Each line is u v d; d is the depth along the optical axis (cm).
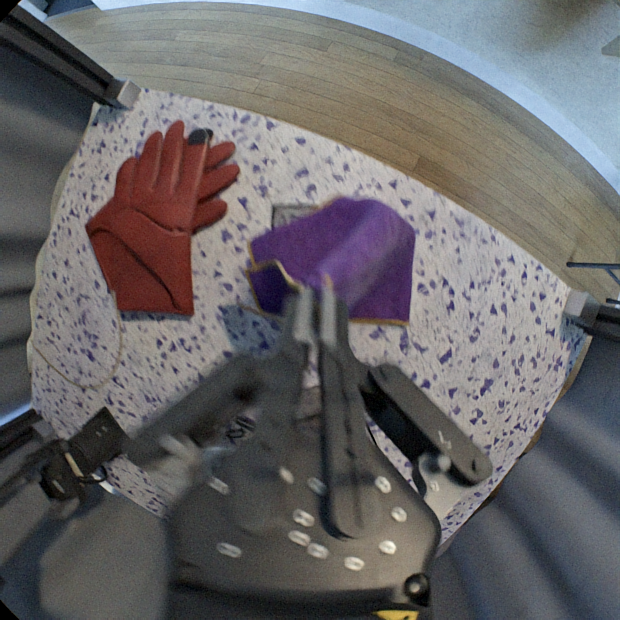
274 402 8.6
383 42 92.3
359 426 8.2
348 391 9.6
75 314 34.0
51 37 12.2
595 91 56.8
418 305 32.0
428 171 102.1
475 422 34.1
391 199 30.3
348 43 93.2
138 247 28.3
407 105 97.7
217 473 7.3
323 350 11.5
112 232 29.0
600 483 19.7
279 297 23.8
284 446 7.6
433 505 7.4
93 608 16.9
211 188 29.7
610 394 24.9
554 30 45.3
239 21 91.6
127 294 30.9
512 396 33.3
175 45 94.0
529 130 95.5
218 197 30.9
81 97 25.7
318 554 5.7
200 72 97.2
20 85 14.5
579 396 30.2
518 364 32.6
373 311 31.8
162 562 32.3
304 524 6.4
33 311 118.7
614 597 8.1
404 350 32.9
